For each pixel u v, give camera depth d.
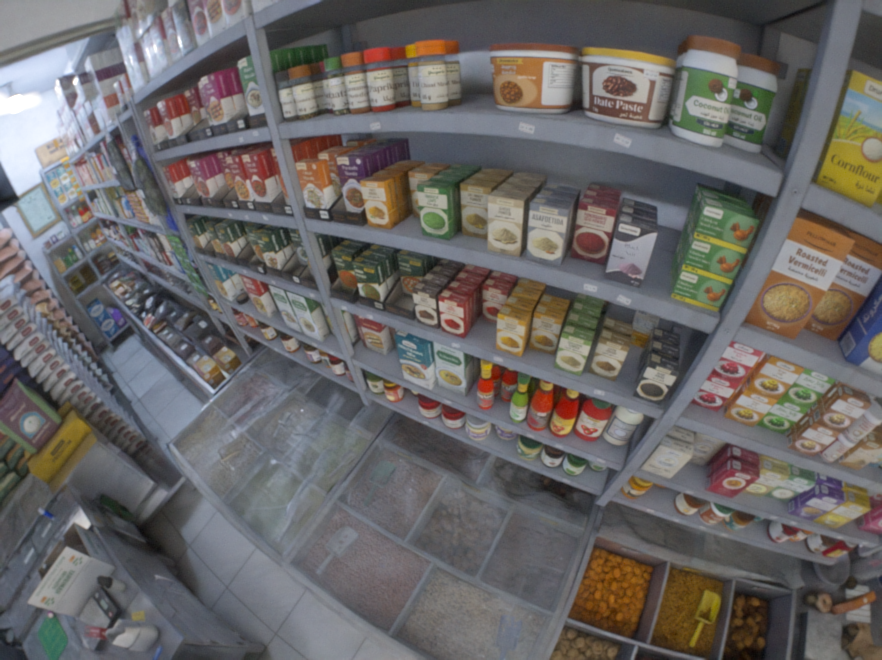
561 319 0.678
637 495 0.878
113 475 1.519
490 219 0.559
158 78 0.672
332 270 0.993
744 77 0.284
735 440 0.564
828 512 0.527
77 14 0.478
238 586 1.575
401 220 0.712
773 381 0.477
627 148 0.373
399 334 0.932
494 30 0.564
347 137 0.930
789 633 0.601
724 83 0.265
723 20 0.348
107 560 0.952
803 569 0.762
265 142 0.859
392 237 0.686
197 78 0.857
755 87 0.280
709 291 0.443
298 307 1.127
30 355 1.225
